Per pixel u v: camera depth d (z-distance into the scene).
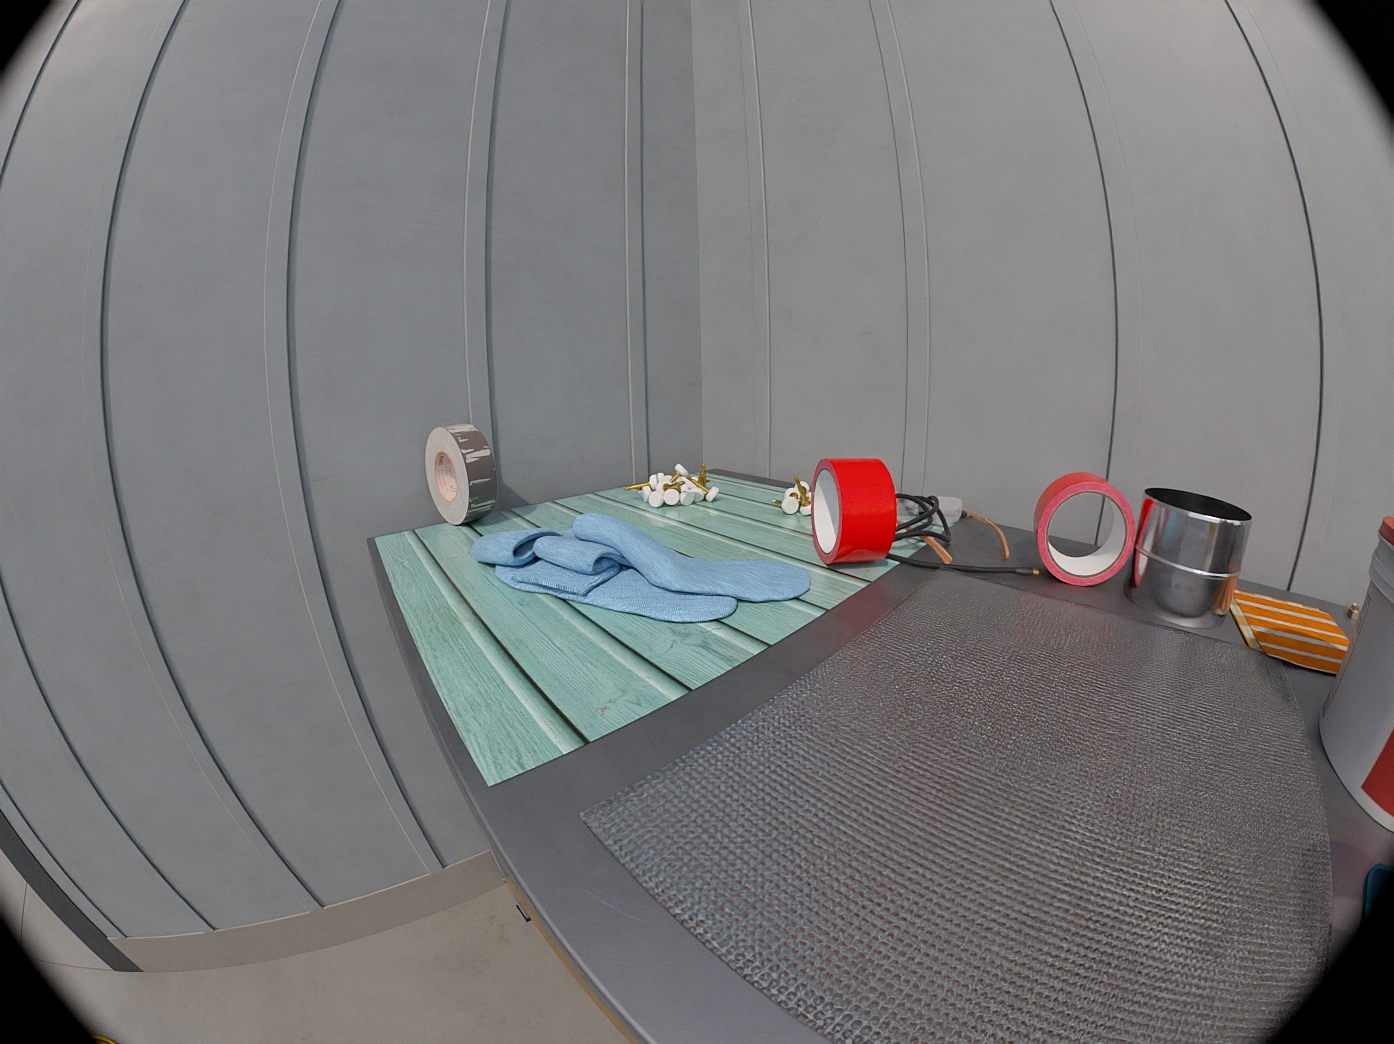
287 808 0.519
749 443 0.909
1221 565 0.228
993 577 0.404
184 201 0.316
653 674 0.293
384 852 0.643
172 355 0.367
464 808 0.757
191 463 0.412
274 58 0.318
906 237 0.584
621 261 0.801
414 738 0.681
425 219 0.567
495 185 0.621
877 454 0.707
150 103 0.204
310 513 0.541
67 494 0.267
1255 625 0.213
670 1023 0.088
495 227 0.640
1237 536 0.218
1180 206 0.286
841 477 0.418
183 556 0.413
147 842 0.304
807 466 0.815
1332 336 0.155
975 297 0.537
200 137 0.295
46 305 0.188
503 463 0.732
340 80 0.406
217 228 0.367
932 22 0.426
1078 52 0.292
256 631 0.496
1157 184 0.299
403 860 0.670
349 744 0.602
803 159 0.679
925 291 0.585
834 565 0.458
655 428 0.921
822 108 0.621
